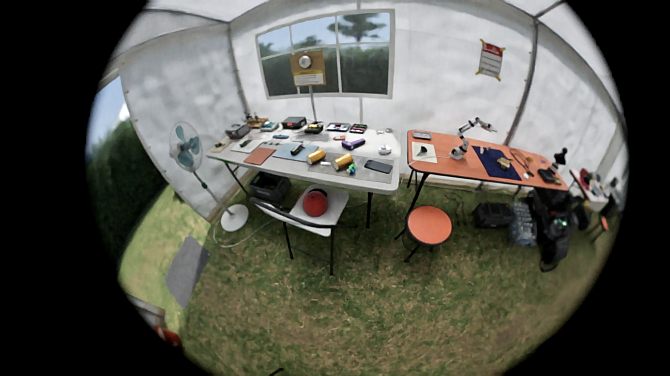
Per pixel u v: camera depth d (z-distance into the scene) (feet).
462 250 3.553
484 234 3.793
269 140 4.142
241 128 4.390
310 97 4.619
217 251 3.406
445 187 5.639
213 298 2.056
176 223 3.750
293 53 3.687
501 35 1.888
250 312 2.120
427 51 2.970
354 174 2.964
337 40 3.266
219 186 4.705
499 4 1.230
